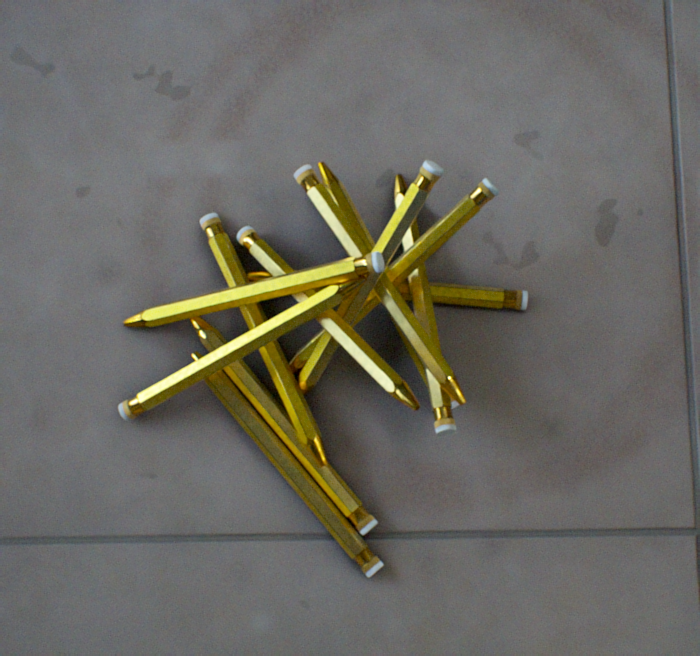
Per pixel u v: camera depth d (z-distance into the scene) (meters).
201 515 0.660
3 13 0.708
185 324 0.678
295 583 0.654
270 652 0.648
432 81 0.701
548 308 0.679
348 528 0.650
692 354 0.674
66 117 0.698
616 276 0.681
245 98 0.699
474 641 0.649
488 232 0.686
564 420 0.668
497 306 0.673
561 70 0.702
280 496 0.662
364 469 0.664
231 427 0.668
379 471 0.664
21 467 0.665
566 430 0.667
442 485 0.663
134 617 0.651
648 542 0.657
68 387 0.672
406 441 0.667
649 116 0.697
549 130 0.696
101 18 0.708
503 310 0.678
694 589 0.653
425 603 0.652
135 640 0.649
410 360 0.674
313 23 0.707
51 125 0.697
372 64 0.703
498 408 0.669
